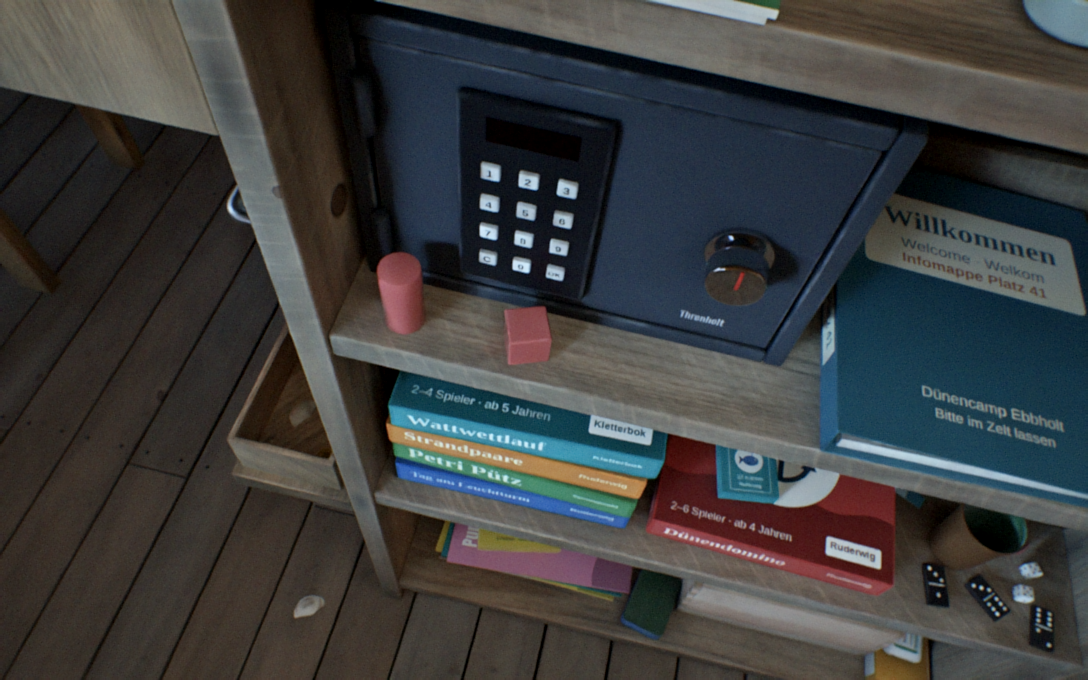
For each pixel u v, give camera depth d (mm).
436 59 461
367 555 1320
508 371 615
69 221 1641
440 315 638
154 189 1708
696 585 1111
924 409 594
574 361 625
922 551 926
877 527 884
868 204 478
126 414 1419
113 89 436
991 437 591
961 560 887
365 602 1279
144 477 1359
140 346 1496
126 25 396
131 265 1595
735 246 527
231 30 382
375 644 1245
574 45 446
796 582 891
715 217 518
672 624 1216
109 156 1713
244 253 1637
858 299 642
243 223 570
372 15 445
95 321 1517
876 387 598
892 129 432
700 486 892
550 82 457
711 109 446
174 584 1267
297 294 569
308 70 473
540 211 538
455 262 620
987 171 740
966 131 794
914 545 929
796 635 1199
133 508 1328
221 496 1352
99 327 1510
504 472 833
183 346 1505
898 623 879
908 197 718
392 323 613
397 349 617
